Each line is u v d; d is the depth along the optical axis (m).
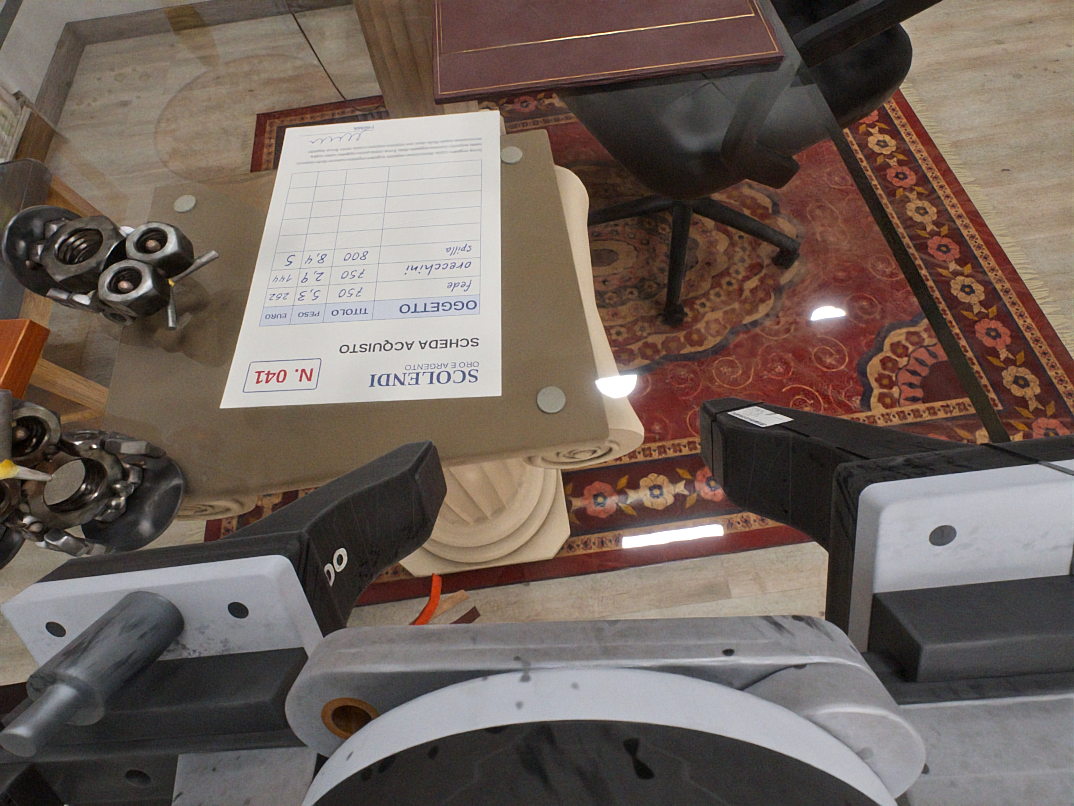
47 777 0.064
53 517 0.279
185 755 0.060
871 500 0.055
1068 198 1.291
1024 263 1.223
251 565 0.064
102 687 0.054
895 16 0.585
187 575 0.064
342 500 0.104
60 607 0.066
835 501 0.063
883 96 0.803
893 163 1.365
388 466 0.120
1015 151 1.362
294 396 0.347
